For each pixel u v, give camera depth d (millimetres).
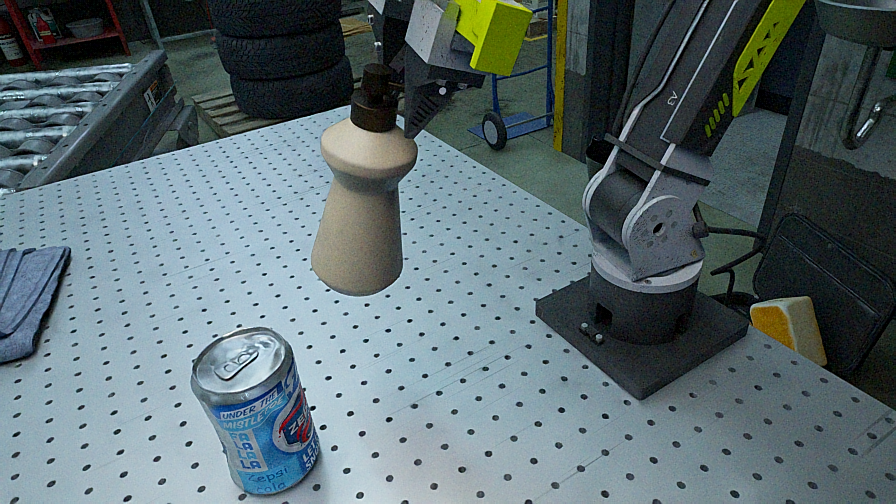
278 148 994
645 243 463
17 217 850
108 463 476
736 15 399
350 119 387
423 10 314
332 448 474
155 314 636
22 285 665
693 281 494
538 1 4847
